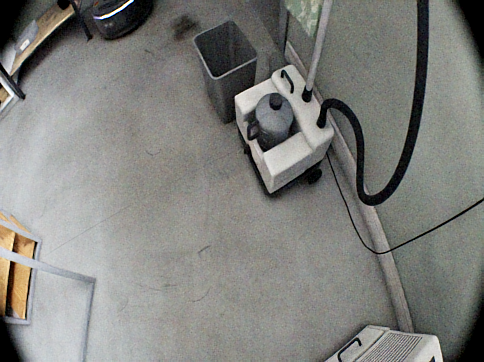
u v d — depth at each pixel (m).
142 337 0.943
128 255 1.060
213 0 1.584
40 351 0.871
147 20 1.568
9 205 1.169
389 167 0.793
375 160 0.874
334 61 0.931
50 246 1.075
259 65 1.355
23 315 0.877
